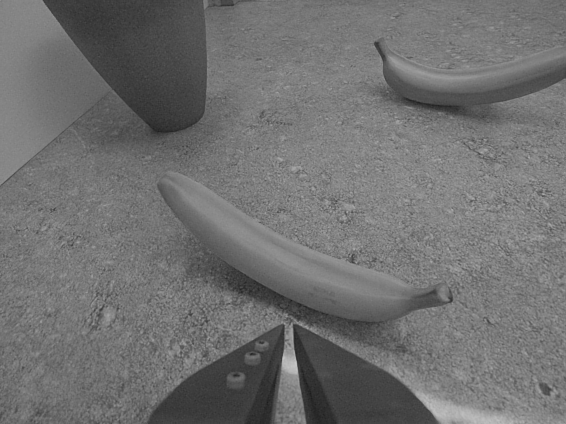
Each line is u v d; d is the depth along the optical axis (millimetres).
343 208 290
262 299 240
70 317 247
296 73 463
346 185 308
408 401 68
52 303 256
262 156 349
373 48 489
